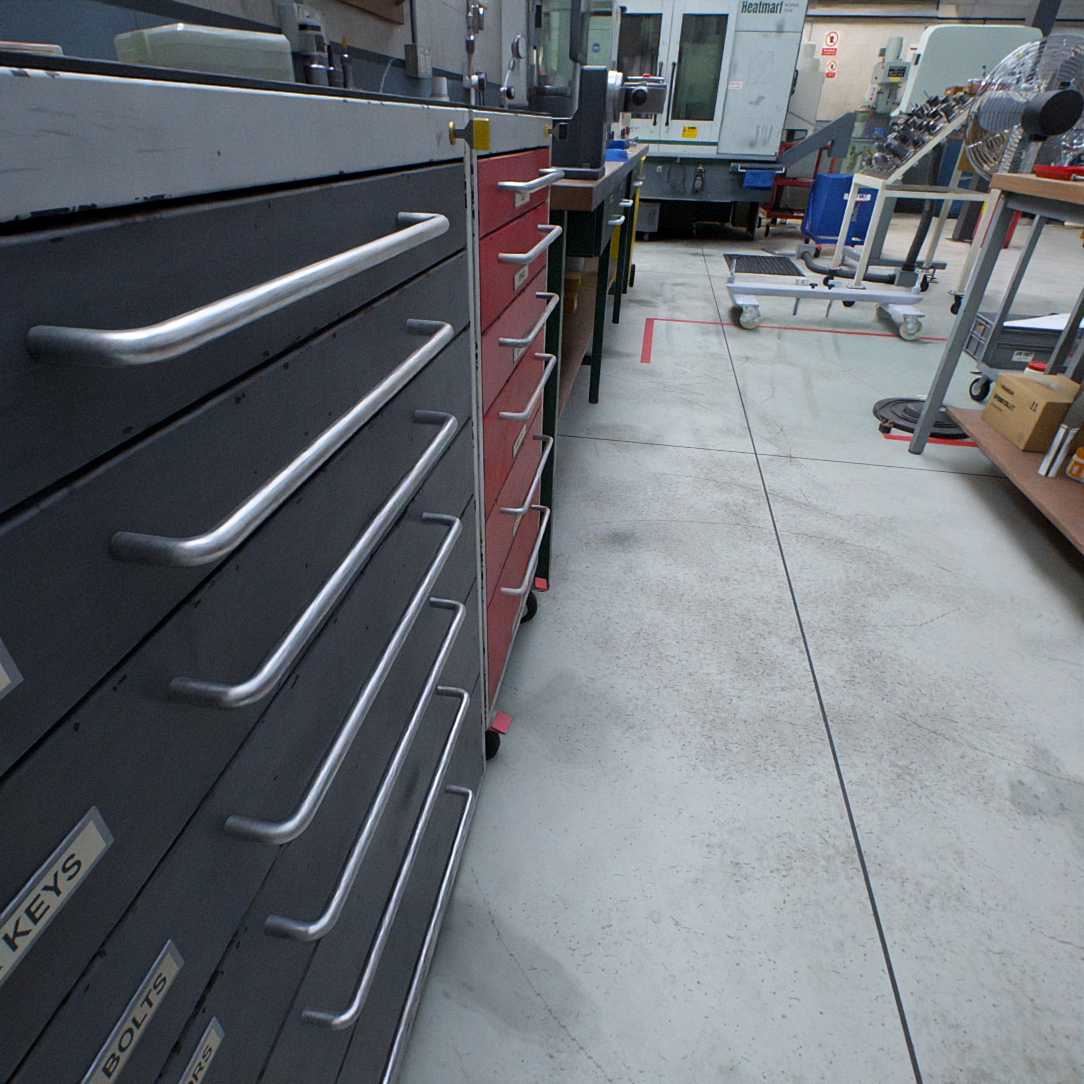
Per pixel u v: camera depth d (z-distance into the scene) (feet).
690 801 3.687
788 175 32.135
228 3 4.069
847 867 3.378
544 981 2.892
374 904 1.925
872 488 7.005
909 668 4.653
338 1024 1.476
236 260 0.944
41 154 0.630
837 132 18.906
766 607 5.207
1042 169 5.760
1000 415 6.807
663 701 4.326
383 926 1.654
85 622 0.749
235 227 0.933
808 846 3.473
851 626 5.034
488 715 3.490
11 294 0.617
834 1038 2.736
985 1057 2.691
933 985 2.916
